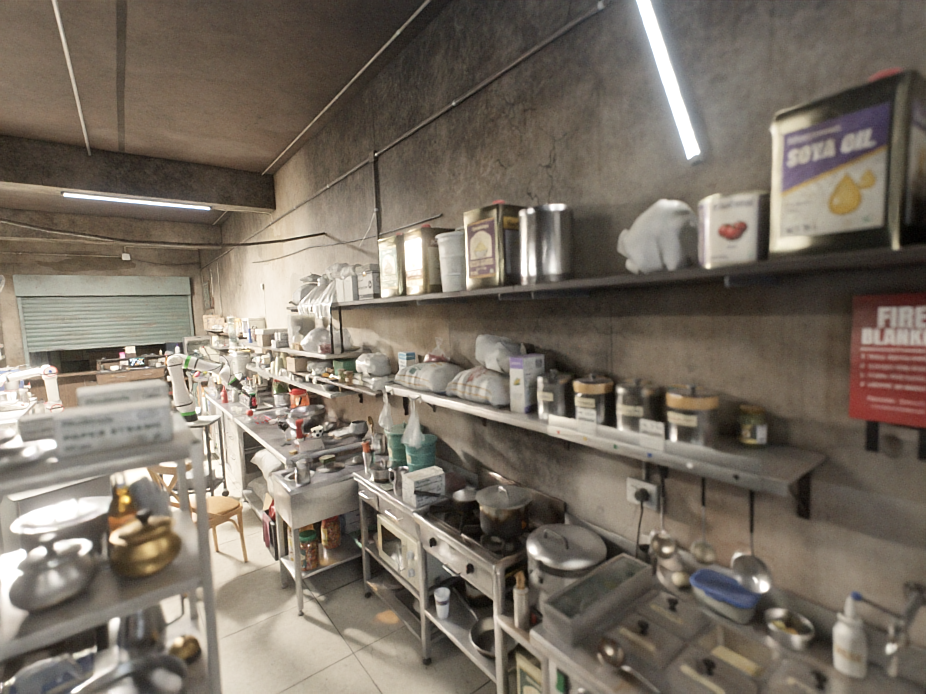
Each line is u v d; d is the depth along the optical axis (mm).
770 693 1117
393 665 2345
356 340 3684
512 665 1931
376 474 2632
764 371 1354
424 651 2333
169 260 9551
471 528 2055
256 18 2432
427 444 2547
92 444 1026
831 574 1273
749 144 1337
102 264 8908
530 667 1723
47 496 2635
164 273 9509
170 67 2874
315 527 3294
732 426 1439
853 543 1228
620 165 1669
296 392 4144
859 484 1206
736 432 1431
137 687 1172
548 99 1909
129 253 9150
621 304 1713
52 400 5030
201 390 7345
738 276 1131
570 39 1799
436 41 2489
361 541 2883
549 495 2089
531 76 1972
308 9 2374
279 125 3777
